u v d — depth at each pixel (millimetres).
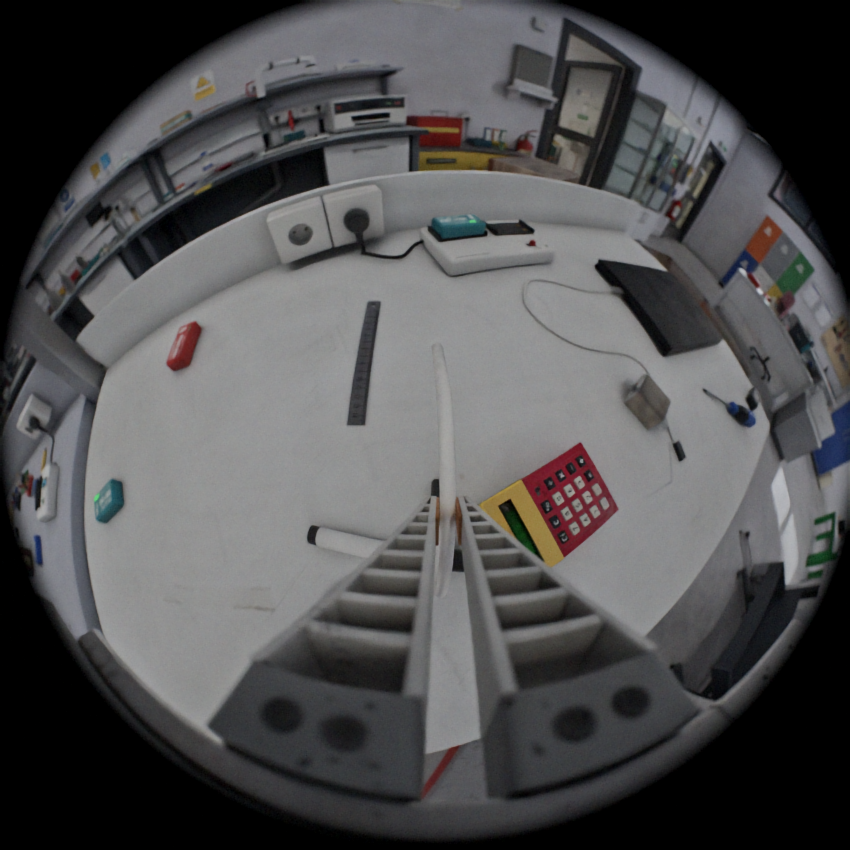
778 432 1077
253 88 417
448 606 181
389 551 53
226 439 231
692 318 339
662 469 234
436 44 480
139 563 153
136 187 478
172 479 205
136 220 602
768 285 1411
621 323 331
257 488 213
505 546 59
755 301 1189
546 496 198
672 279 398
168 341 291
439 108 993
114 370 267
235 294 330
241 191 1033
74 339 782
